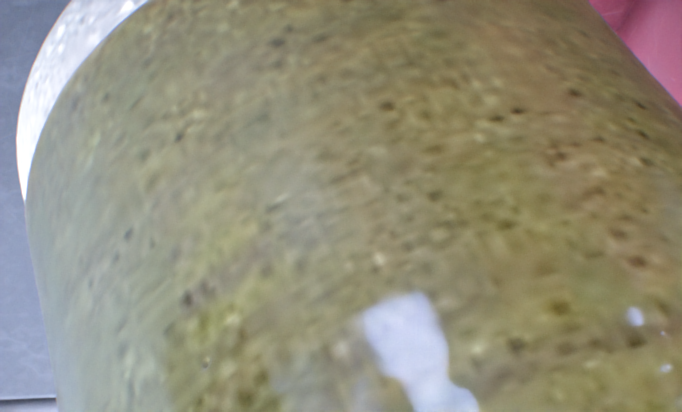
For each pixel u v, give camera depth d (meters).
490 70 0.094
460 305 0.078
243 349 0.084
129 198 0.099
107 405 0.094
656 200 0.086
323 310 0.082
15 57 0.312
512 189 0.084
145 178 0.098
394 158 0.088
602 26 0.111
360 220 0.085
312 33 0.097
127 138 0.101
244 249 0.088
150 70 0.103
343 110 0.092
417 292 0.080
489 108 0.090
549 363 0.075
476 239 0.082
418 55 0.095
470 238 0.082
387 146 0.088
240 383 0.082
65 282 0.105
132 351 0.092
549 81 0.094
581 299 0.078
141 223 0.096
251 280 0.086
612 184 0.086
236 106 0.095
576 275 0.079
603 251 0.081
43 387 0.431
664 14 0.216
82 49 0.111
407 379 0.076
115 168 0.101
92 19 0.112
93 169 0.104
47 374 0.425
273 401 0.080
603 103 0.094
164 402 0.087
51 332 0.110
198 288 0.089
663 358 0.075
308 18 0.098
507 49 0.096
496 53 0.096
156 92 0.101
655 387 0.073
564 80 0.095
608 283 0.079
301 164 0.090
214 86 0.098
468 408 0.074
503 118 0.090
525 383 0.074
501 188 0.085
